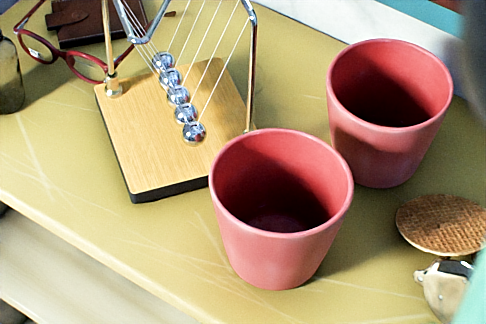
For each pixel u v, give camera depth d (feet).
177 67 2.954
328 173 2.462
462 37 0.343
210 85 2.908
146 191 2.642
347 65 2.691
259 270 2.410
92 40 3.094
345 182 2.377
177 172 2.684
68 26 3.114
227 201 2.503
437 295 2.436
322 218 2.548
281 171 2.547
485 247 0.461
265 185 2.578
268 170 2.543
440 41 2.921
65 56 2.931
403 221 2.622
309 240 2.274
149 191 2.647
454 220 2.622
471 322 0.479
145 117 2.815
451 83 2.588
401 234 2.580
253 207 2.617
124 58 2.933
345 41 3.161
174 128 2.790
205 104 2.856
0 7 3.370
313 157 2.478
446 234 2.568
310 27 3.212
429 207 2.674
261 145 2.481
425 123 2.490
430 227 2.598
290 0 3.182
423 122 2.495
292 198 2.603
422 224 2.609
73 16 3.125
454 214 2.648
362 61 2.719
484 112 0.371
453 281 2.380
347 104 2.799
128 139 2.758
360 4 3.013
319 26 3.184
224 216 2.292
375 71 2.758
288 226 2.621
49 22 3.110
